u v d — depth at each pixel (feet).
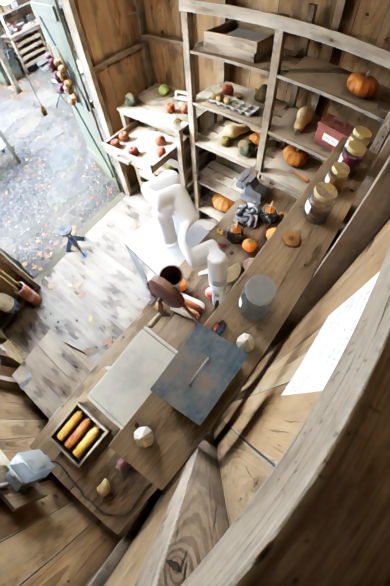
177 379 1.867
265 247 2.788
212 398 1.805
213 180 7.087
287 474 0.262
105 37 5.033
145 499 3.209
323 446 0.234
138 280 7.804
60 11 4.020
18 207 9.299
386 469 0.207
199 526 0.663
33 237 8.655
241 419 2.591
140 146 6.459
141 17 5.211
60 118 11.684
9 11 11.636
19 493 2.454
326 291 2.653
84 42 4.590
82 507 3.371
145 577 0.397
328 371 1.056
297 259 2.720
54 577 1.870
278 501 0.231
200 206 8.135
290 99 4.839
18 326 7.317
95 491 3.248
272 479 0.288
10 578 1.543
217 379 1.858
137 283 7.766
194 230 5.700
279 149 5.911
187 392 1.828
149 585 0.340
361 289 1.335
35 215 9.081
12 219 9.063
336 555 0.177
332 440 0.227
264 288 2.153
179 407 1.787
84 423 3.530
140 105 6.176
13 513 2.307
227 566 0.206
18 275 7.067
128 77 6.297
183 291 4.481
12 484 2.462
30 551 1.984
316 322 2.168
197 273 4.606
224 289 3.777
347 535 0.184
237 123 6.551
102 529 3.175
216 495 1.080
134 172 8.865
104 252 8.237
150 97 6.305
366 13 3.007
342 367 0.333
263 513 0.238
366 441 0.220
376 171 3.145
